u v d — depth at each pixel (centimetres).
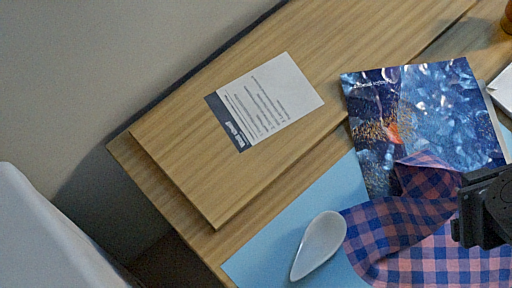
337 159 89.0
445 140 89.7
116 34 74.1
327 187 87.3
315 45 93.9
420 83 92.9
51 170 86.7
